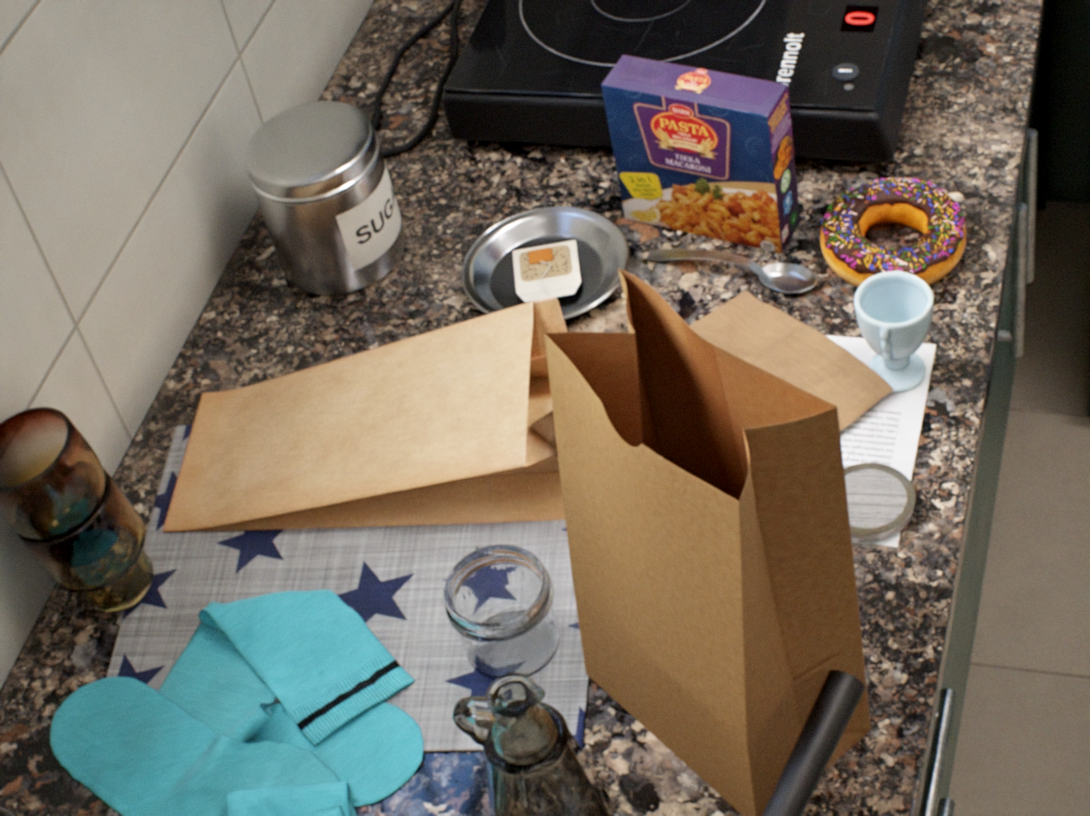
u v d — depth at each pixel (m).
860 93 1.365
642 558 0.948
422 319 1.368
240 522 1.256
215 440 1.312
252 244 1.461
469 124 1.469
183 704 1.158
